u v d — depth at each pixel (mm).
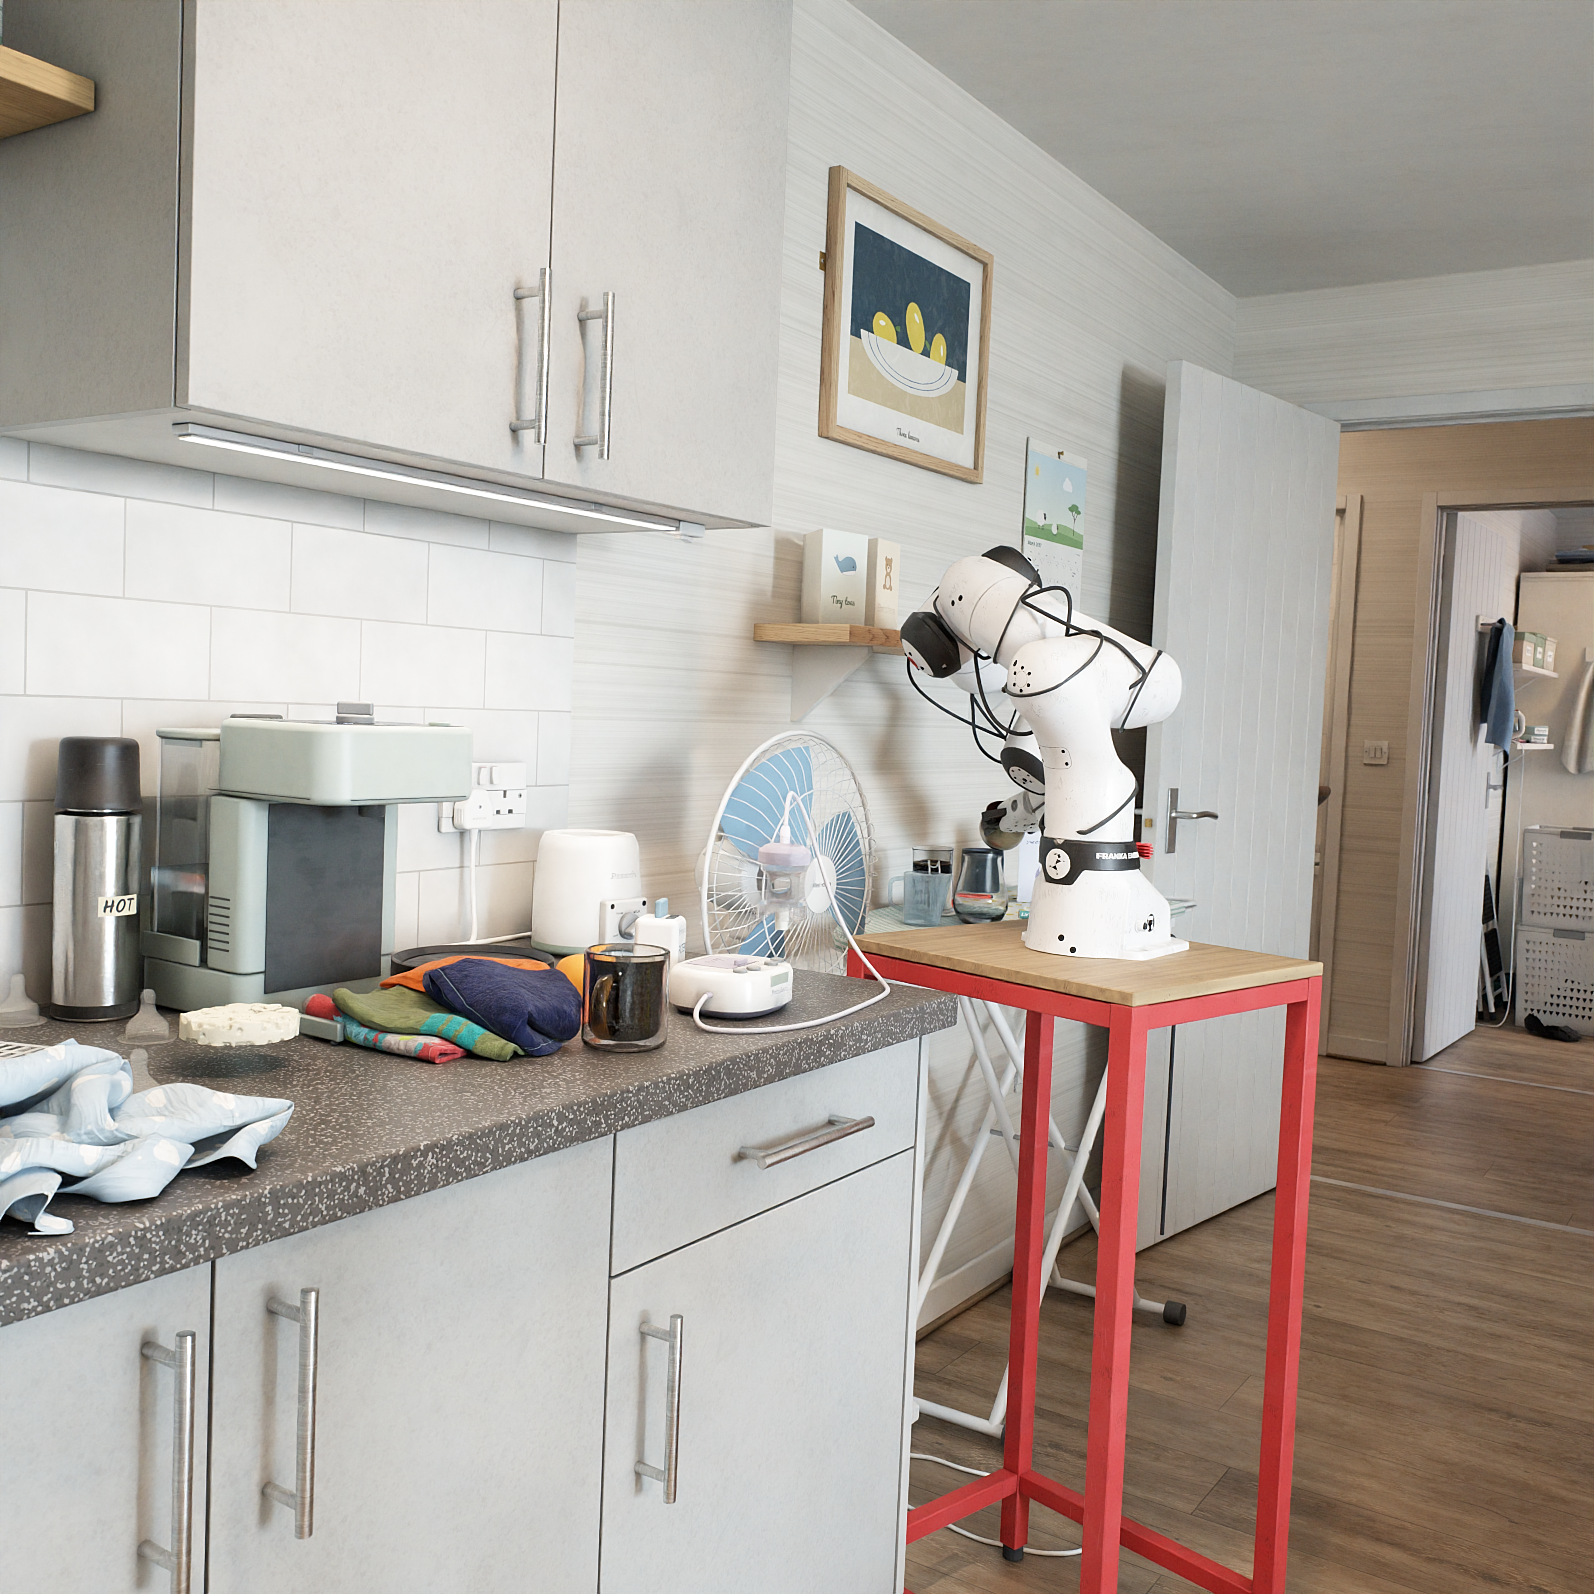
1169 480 3466
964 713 3075
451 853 1934
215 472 1618
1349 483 5741
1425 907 5724
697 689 2347
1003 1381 2660
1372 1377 2950
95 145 1289
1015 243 3126
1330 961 5804
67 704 1500
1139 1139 1674
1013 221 3112
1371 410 4047
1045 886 1919
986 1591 2176
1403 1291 3409
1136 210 3555
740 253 1818
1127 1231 1671
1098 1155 3818
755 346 1855
